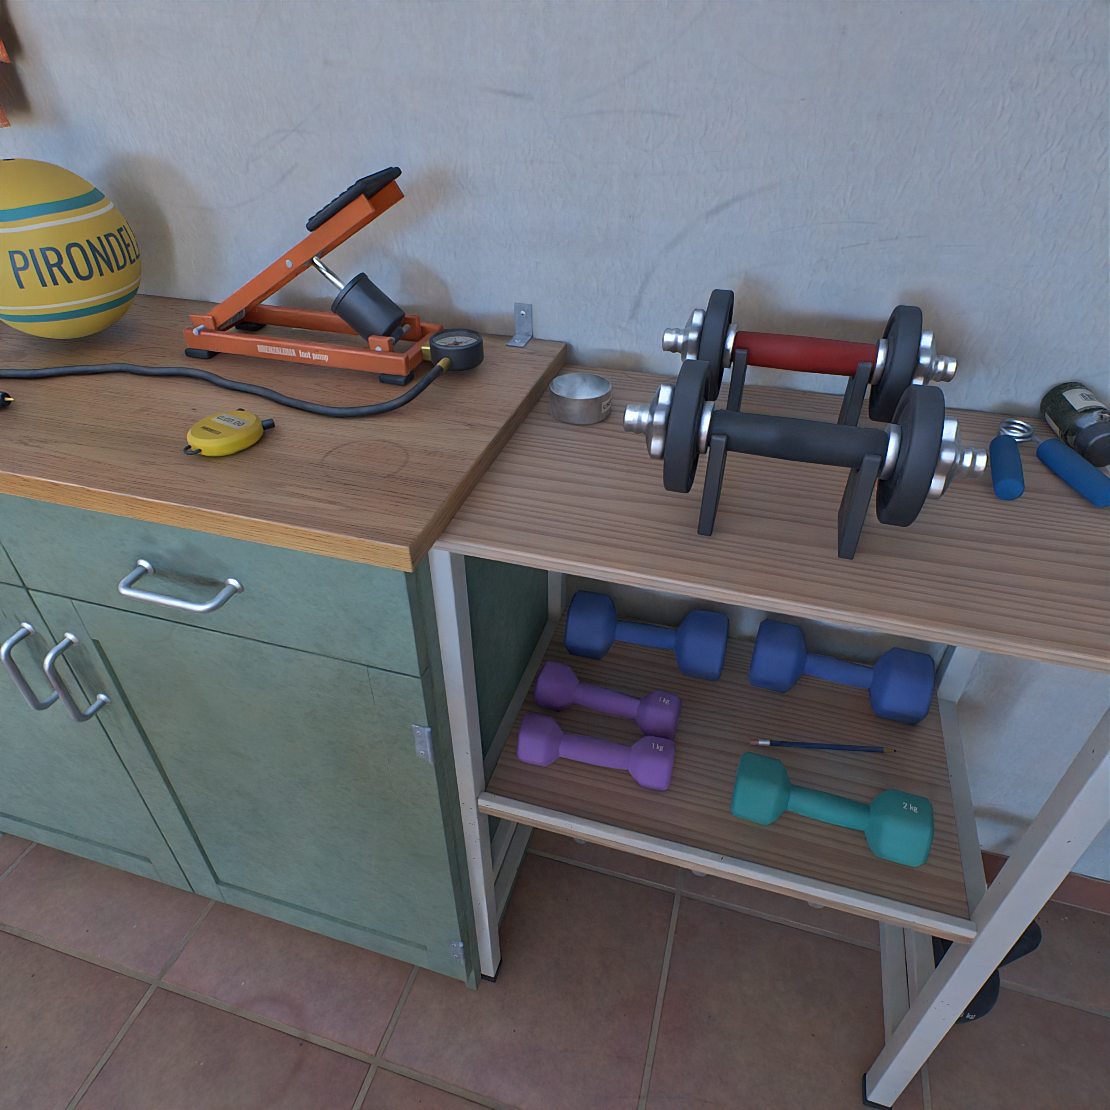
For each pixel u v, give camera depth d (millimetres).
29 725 985
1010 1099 997
